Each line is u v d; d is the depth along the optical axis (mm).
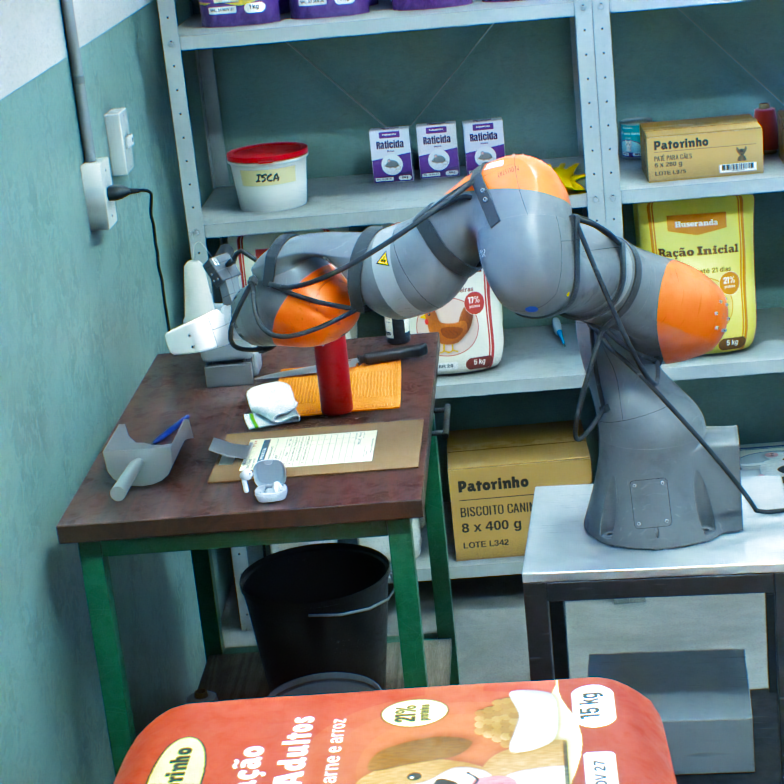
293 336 2747
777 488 3226
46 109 3185
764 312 4491
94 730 3188
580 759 2366
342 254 2761
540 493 3304
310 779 2380
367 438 3093
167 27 3942
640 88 4406
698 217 4127
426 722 2496
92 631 2927
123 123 3651
